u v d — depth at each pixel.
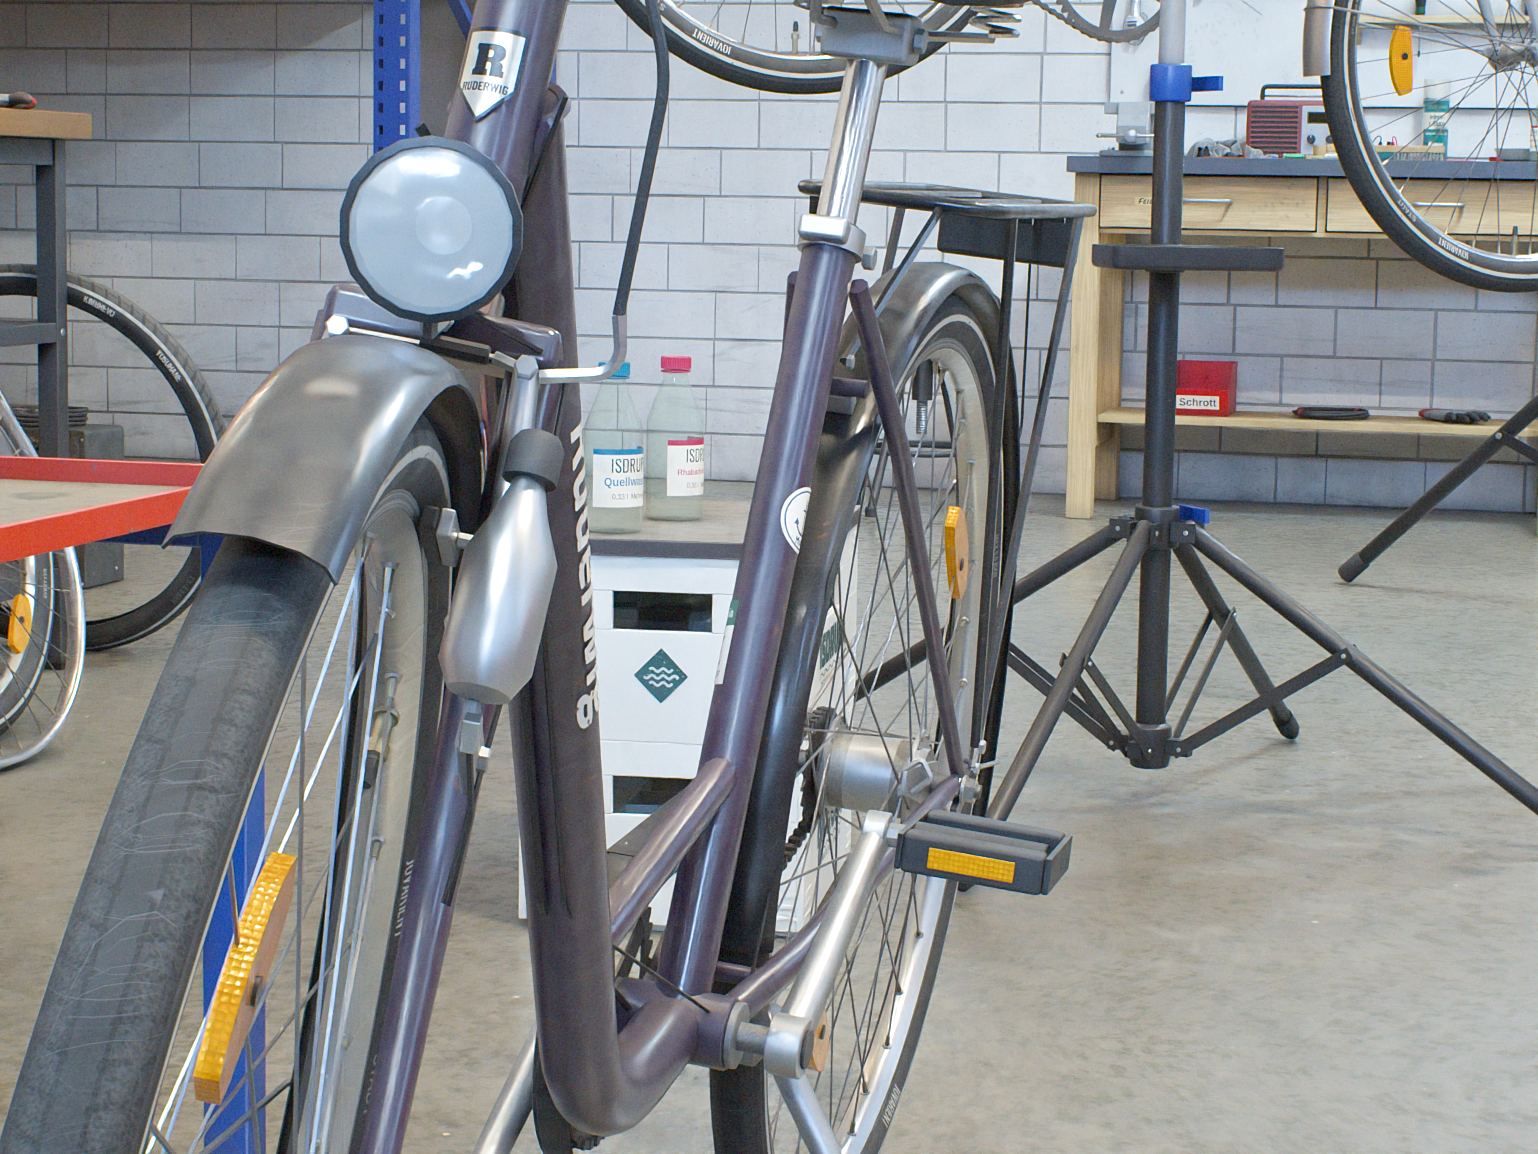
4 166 8.518
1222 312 7.761
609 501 3.113
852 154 1.824
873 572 6.197
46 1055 0.792
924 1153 2.424
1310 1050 2.739
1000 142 7.848
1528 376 7.599
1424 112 7.484
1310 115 7.498
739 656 1.767
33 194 8.507
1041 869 1.782
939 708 2.095
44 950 3.019
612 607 3.102
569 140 8.121
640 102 8.063
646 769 3.114
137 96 8.400
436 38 8.172
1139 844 3.608
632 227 1.190
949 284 2.064
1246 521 7.326
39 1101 0.785
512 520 1.110
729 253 8.051
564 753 1.429
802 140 7.971
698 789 1.716
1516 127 7.539
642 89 8.058
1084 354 7.275
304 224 8.326
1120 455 7.864
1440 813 3.825
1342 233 7.110
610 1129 1.599
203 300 8.422
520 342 1.203
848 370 1.935
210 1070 0.922
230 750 0.849
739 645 1.768
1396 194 4.094
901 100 7.897
